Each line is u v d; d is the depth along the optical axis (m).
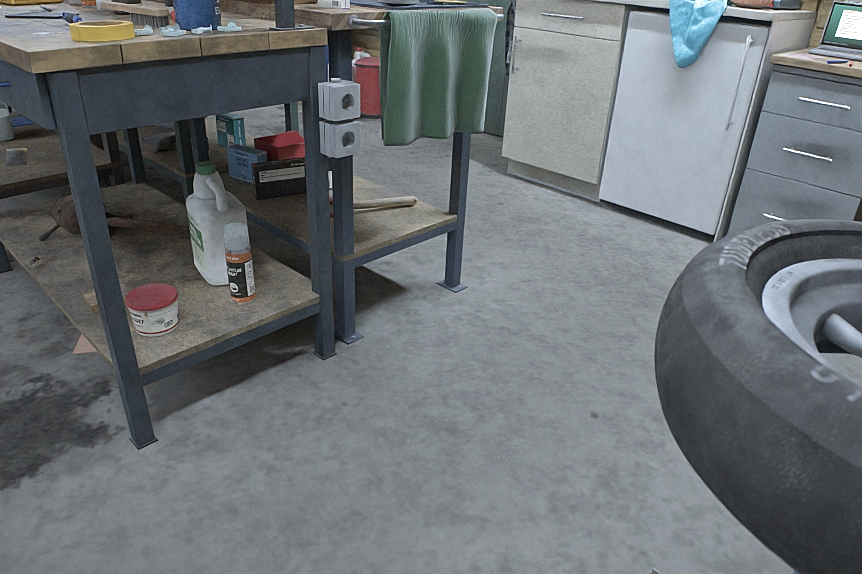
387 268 2.209
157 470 1.317
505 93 3.715
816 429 0.309
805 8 2.462
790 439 0.317
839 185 2.157
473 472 1.360
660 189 2.609
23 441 1.366
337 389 1.595
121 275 1.660
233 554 1.144
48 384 1.549
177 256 1.775
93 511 1.209
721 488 0.364
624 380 1.684
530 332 1.878
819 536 0.306
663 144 2.537
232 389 1.573
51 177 2.148
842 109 2.074
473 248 2.390
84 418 1.446
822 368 0.330
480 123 1.681
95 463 1.323
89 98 1.042
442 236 2.477
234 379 1.610
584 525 1.243
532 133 2.973
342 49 1.422
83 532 1.164
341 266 1.688
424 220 1.915
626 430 1.503
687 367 0.393
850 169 2.116
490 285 2.132
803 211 2.270
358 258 1.713
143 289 1.432
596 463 1.400
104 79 1.048
